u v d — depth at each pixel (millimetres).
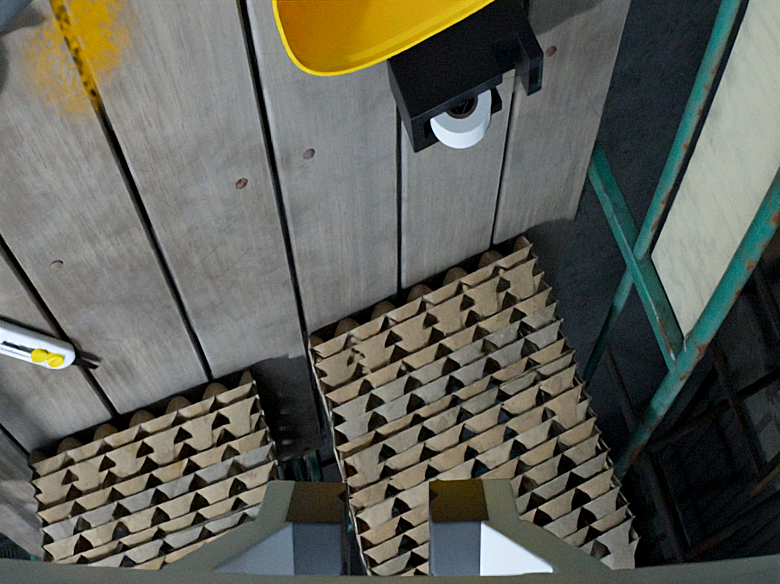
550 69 783
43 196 698
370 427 1250
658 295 865
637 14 1823
